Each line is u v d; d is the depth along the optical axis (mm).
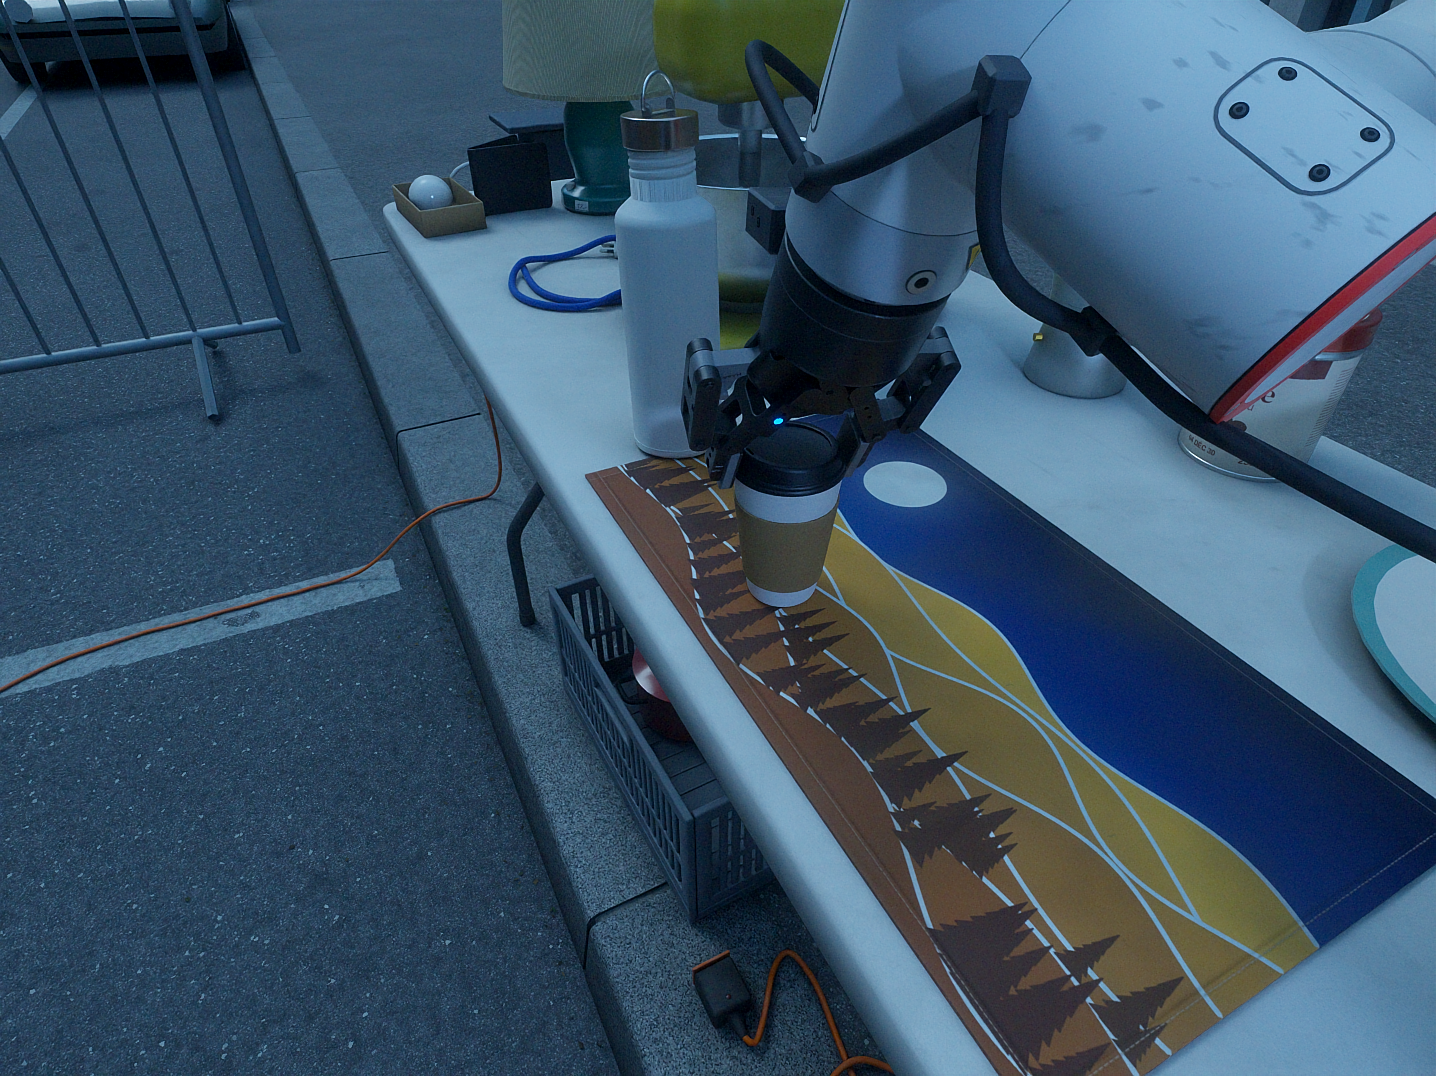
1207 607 524
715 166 860
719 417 435
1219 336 206
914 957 349
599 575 588
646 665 1334
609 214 1178
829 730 442
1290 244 190
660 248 562
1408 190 181
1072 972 342
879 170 276
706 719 455
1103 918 360
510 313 897
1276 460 221
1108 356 253
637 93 1045
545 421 710
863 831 393
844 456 482
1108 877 375
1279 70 195
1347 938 356
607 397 745
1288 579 546
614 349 825
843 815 400
